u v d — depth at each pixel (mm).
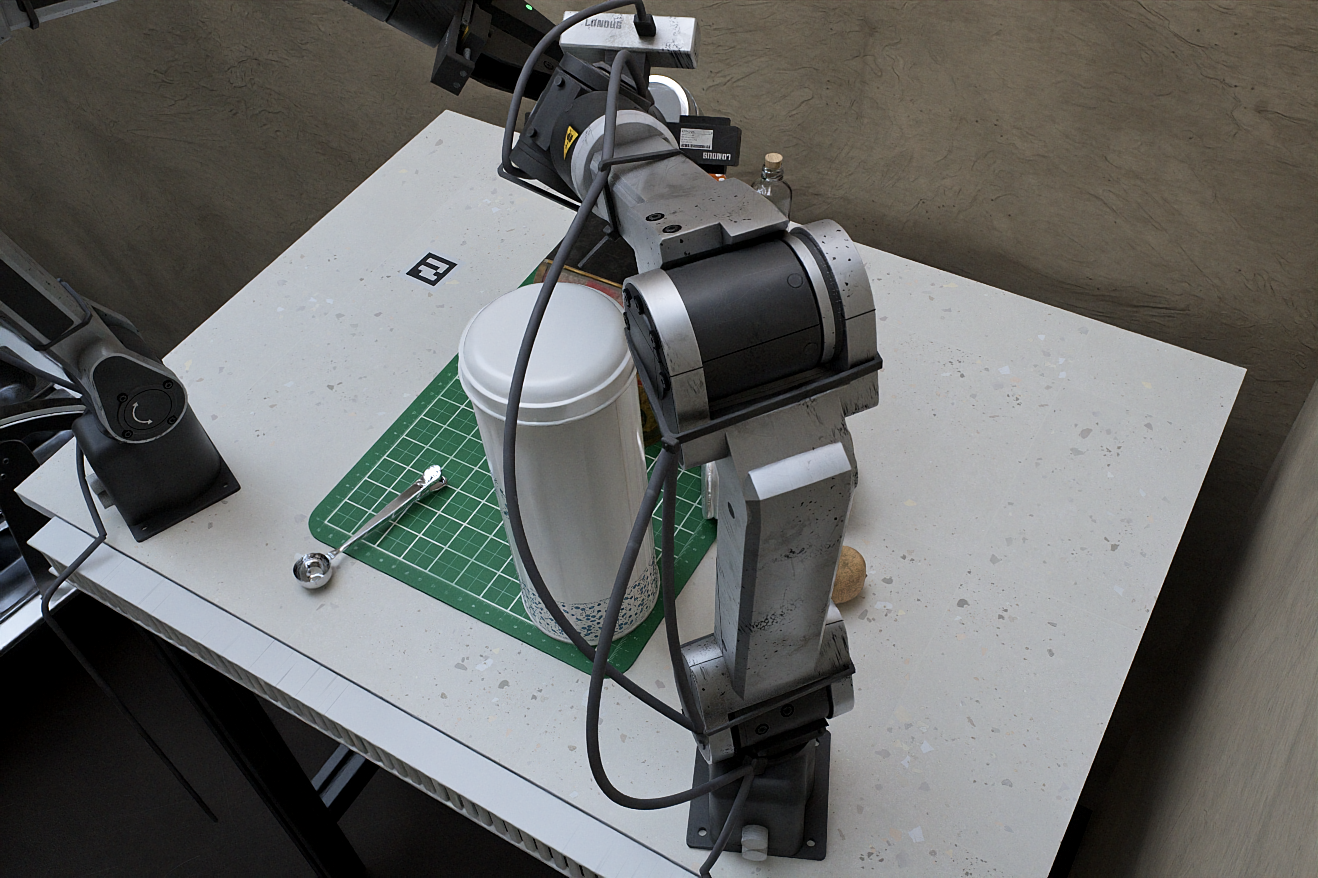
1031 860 769
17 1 704
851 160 1138
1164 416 997
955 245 1144
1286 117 898
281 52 1479
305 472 1011
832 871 772
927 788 804
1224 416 993
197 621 925
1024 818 787
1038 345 1056
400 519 970
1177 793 802
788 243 505
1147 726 1334
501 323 719
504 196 1231
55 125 1915
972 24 977
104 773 1851
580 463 730
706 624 894
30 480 1022
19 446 1661
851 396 518
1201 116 931
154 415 904
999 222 1099
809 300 492
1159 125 954
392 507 959
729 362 490
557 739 842
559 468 730
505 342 709
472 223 1207
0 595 1896
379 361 1090
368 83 1433
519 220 1206
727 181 552
